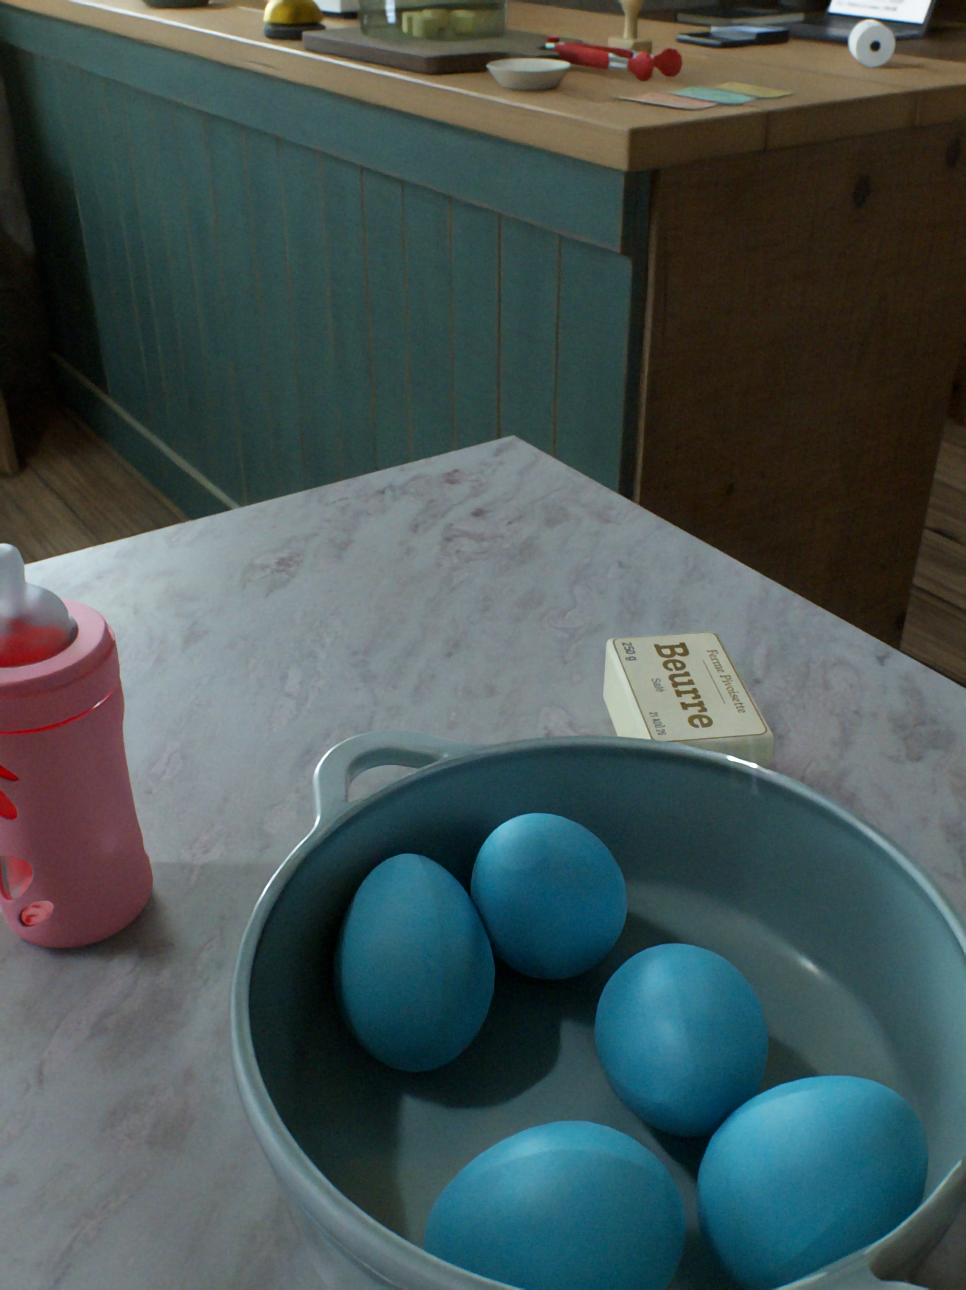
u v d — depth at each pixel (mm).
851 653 735
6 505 2593
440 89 1364
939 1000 431
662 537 861
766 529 1522
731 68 1464
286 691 702
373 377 1751
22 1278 412
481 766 508
